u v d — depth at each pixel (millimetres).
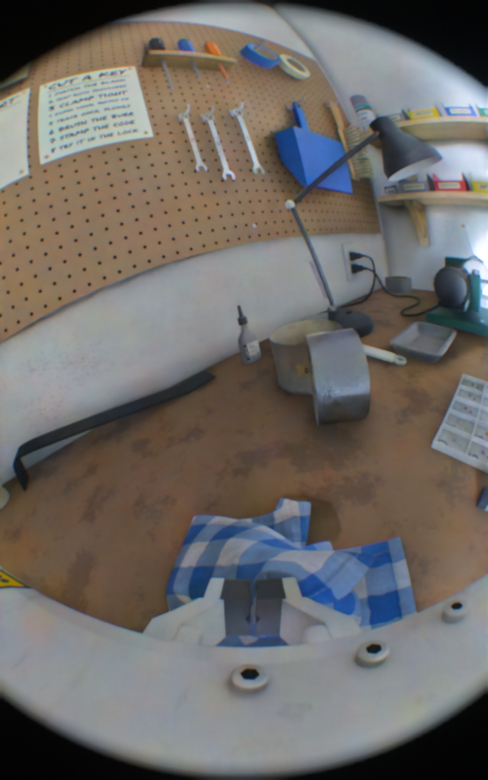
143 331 388
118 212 279
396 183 487
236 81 234
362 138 394
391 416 232
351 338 203
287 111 329
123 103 174
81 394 356
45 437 293
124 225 292
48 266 249
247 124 309
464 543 96
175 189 310
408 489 156
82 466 291
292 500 186
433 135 264
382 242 711
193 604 52
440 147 296
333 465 205
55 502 234
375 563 117
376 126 202
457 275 316
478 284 303
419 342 344
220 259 422
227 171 320
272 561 77
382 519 144
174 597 112
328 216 506
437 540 110
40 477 286
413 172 271
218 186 345
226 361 479
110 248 295
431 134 263
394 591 95
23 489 265
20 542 174
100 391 374
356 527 147
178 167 294
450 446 167
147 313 383
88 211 252
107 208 266
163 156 271
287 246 494
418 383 263
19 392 288
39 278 247
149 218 309
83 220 253
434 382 253
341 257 603
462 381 230
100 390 374
